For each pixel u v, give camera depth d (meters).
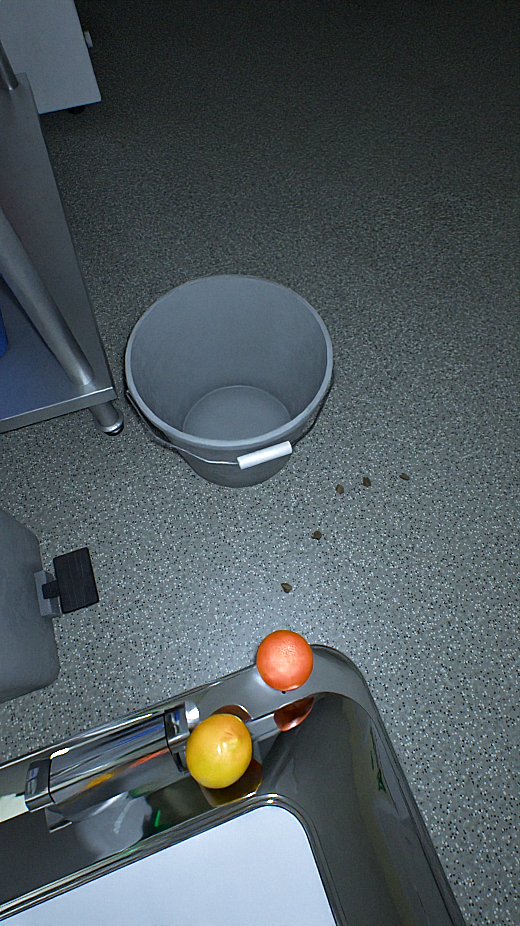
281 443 0.654
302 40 1.419
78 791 0.498
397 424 0.906
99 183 1.172
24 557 0.728
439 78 1.343
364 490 0.853
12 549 0.692
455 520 0.830
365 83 1.334
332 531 0.823
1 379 0.746
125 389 0.937
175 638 0.754
